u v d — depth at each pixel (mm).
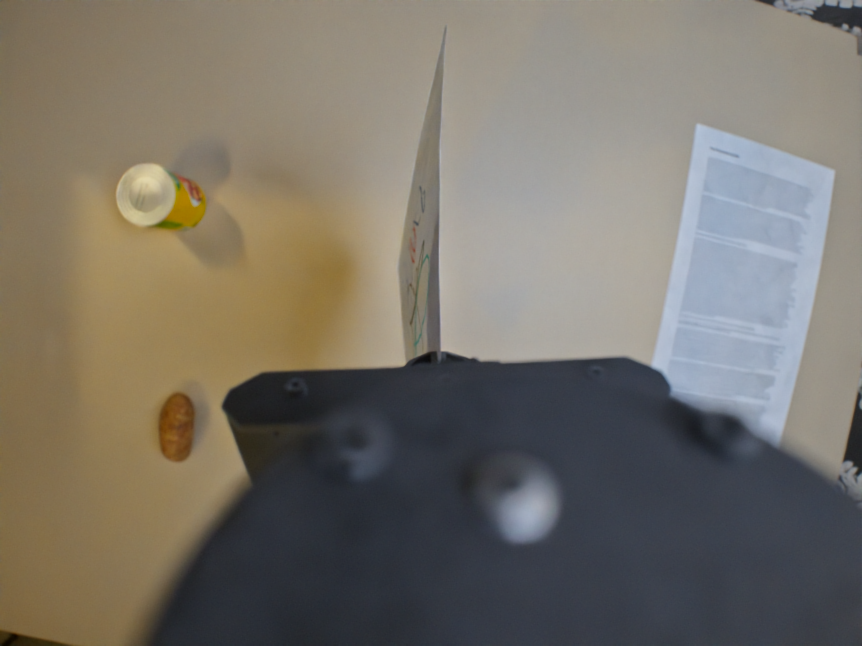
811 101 667
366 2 607
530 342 678
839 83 667
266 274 641
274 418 106
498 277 664
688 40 643
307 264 643
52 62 582
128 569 676
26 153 594
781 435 729
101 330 632
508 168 647
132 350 639
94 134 600
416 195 344
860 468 708
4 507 651
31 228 608
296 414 107
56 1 570
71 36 580
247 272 639
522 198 654
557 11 626
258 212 631
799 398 724
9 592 667
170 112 605
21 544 659
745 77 655
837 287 707
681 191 668
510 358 679
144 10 584
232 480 671
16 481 647
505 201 652
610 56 638
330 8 604
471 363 121
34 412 638
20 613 673
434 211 222
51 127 593
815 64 660
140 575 679
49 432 643
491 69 630
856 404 733
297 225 636
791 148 673
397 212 644
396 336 664
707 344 699
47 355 630
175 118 607
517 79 634
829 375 724
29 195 602
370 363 665
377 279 653
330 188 634
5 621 673
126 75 594
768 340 707
